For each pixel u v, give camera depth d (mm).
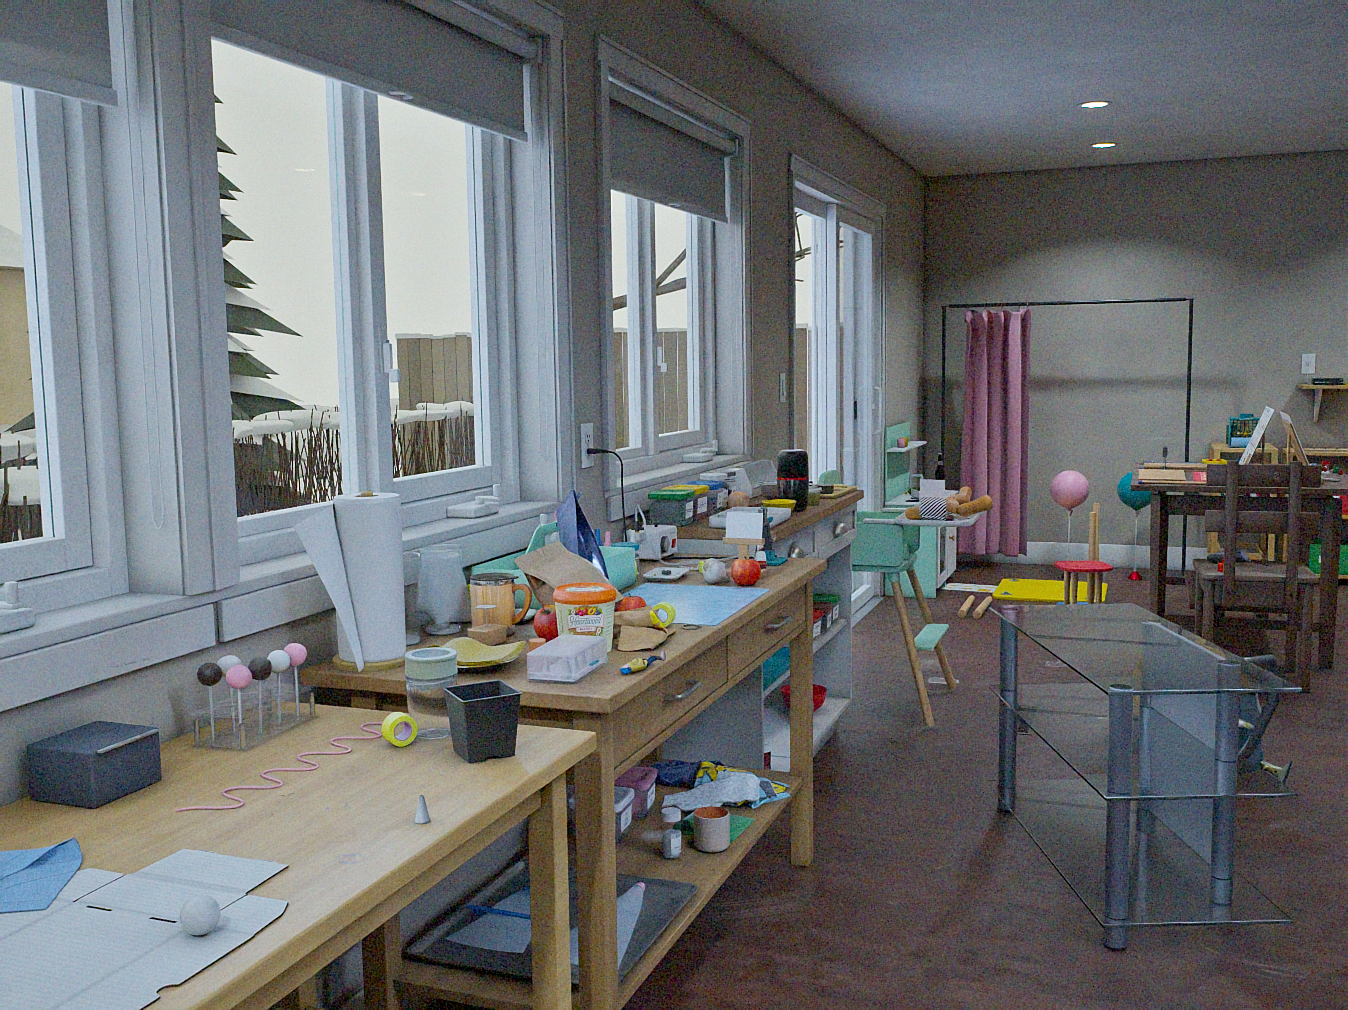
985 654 5559
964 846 3389
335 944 1396
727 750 3454
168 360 1874
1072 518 7839
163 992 1127
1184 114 5970
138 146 1851
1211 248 7394
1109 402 7688
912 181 7549
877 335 6765
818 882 3171
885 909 3010
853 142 6058
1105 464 7735
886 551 4523
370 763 1765
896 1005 2564
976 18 4211
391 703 2149
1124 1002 2562
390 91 2465
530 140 3040
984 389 7596
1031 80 5178
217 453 1958
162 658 1859
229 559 1990
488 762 1761
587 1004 2052
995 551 7755
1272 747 4194
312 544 2079
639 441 3986
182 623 1896
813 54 4676
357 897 1328
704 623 2467
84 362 1889
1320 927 2882
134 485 1923
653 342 3976
